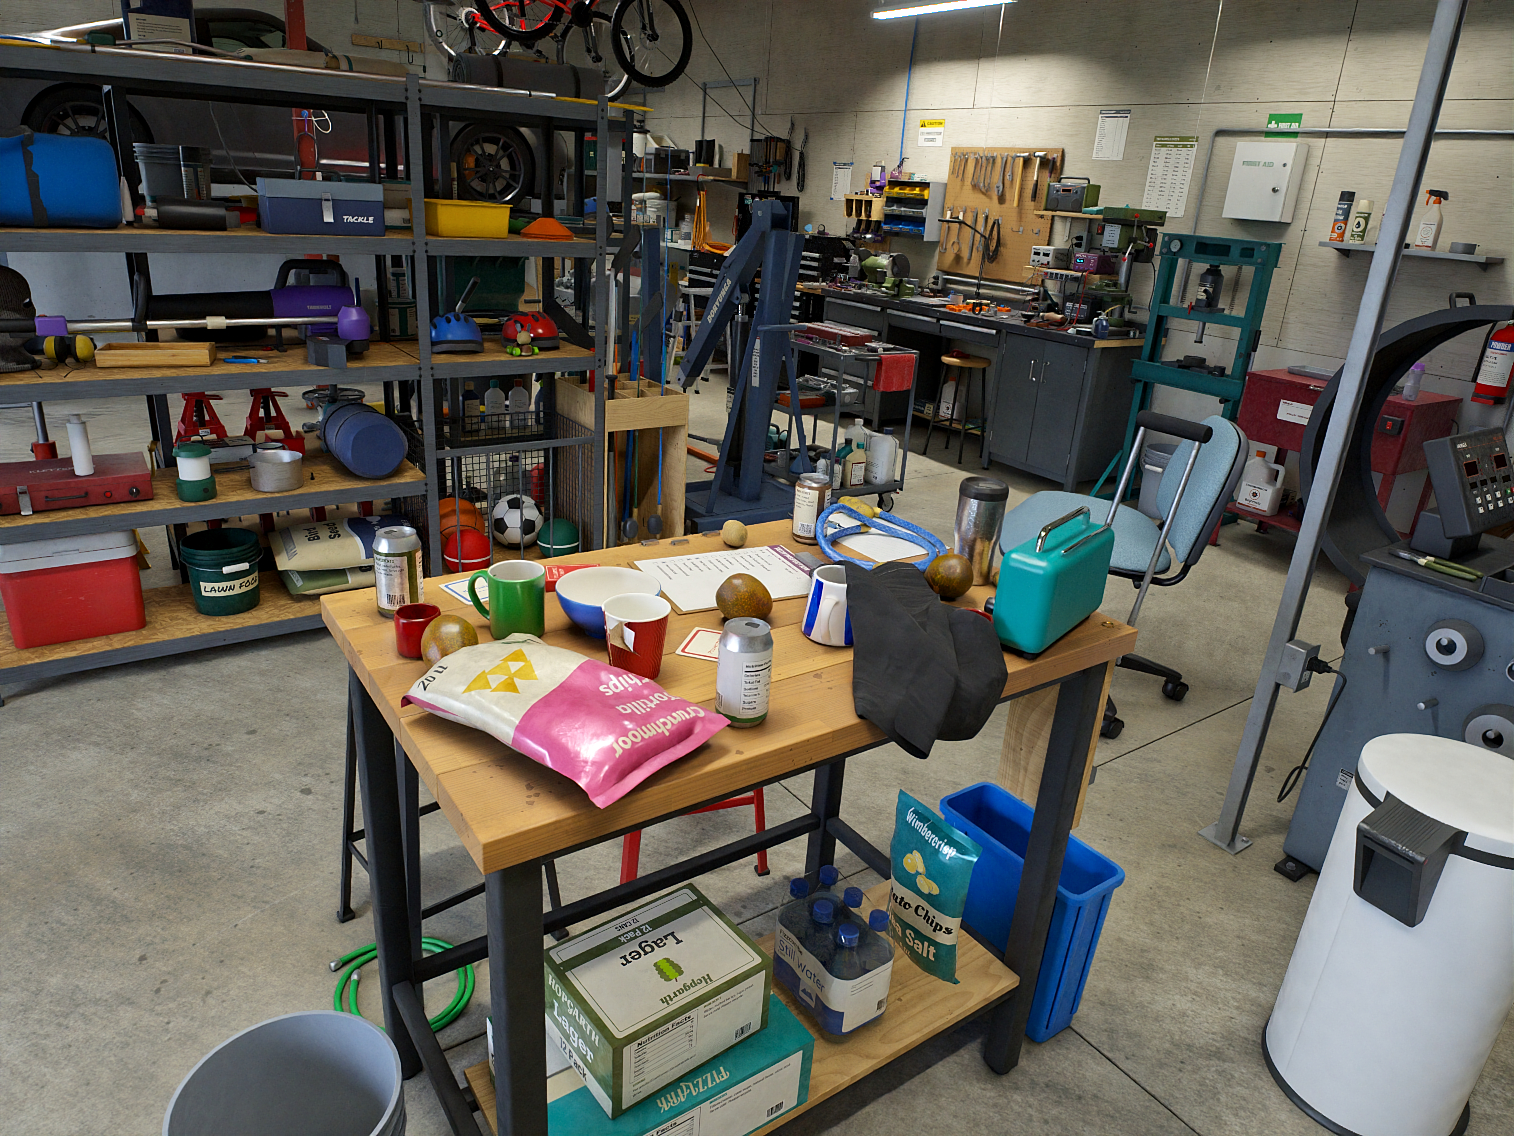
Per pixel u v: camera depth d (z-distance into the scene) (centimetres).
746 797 229.3
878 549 180.5
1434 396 440.7
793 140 816.7
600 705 106.5
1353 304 482.5
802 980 162.3
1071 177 588.9
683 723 108.3
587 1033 130.2
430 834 242.8
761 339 422.4
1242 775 251.8
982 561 164.8
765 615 144.8
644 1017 129.7
